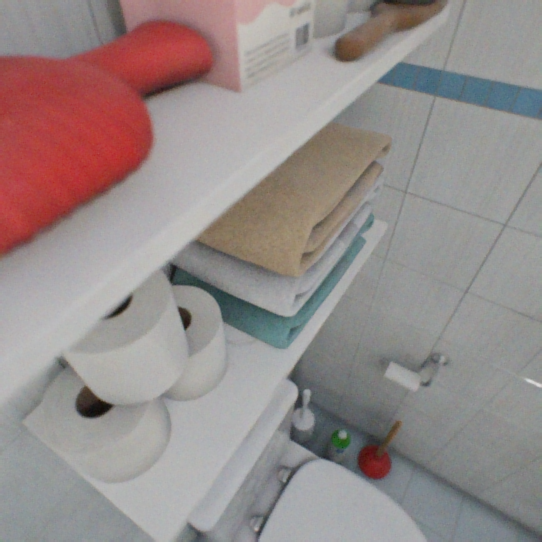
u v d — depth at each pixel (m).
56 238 0.183
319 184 0.446
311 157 0.504
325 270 0.526
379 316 1.114
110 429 0.364
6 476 0.487
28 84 0.188
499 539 1.409
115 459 0.375
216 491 0.799
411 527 1.045
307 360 1.521
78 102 0.177
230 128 0.253
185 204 0.199
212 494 0.796
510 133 0.634
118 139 0.172
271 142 0.241
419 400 1.276
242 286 0.474
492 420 1.136
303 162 0.494
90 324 0.168
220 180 0.213
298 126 0.256
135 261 0.176
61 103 0.177
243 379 0.506
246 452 0.851
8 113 0.168
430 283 0.933
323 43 0.364
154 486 0.421
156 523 0.398
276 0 0.279
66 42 0.336
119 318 0.329
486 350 0.972
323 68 0.322
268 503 1.127
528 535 1.417
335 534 1.032
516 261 0.774
